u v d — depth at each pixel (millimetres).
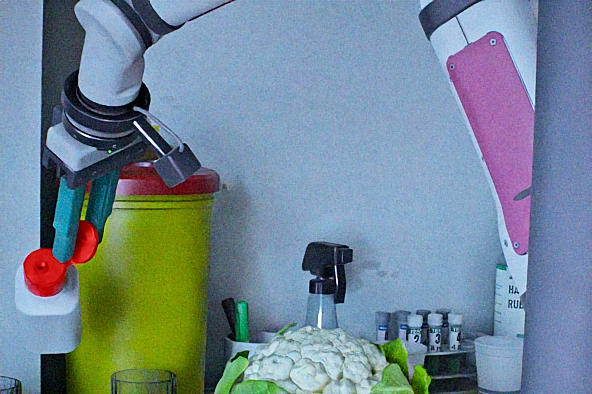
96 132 916
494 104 654
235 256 1524
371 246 1591
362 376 1052
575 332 518
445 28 672
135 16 853
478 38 659
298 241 1553
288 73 1521
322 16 1528
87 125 908
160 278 1247
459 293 1647
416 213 1609
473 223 1642
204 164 1495
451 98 1608
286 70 1519
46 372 1454
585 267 514
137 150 981
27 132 1250
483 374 1478
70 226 998
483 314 1665
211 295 1519
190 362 1284
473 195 1637
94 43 872
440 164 1613
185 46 1468
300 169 1542
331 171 1558
